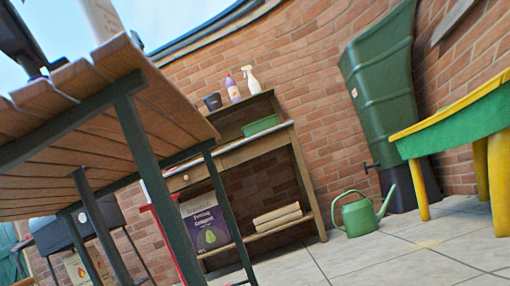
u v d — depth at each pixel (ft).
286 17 7.138
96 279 4.213
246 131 6.937
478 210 4.914
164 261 9.440
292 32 7.213
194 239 7.975
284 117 7.891
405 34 5.959
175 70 7.800
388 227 6.224
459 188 6.563
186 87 7.916
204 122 2.863
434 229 4.880
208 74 7.755
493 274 2.731
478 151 5.054
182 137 3.073
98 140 2.229
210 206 7.719
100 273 7.715
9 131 1.550
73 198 3.677
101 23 1.528
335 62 7.296
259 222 7.428
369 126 6.880
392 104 6.321
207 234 7.910
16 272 10.316
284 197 8.481
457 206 5.728
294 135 6.486
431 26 6.261
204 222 7.835
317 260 5.820
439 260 3.591
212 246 7.996
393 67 6.101
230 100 7.824
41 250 7.167
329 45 7.195
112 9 1.582
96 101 1.521
